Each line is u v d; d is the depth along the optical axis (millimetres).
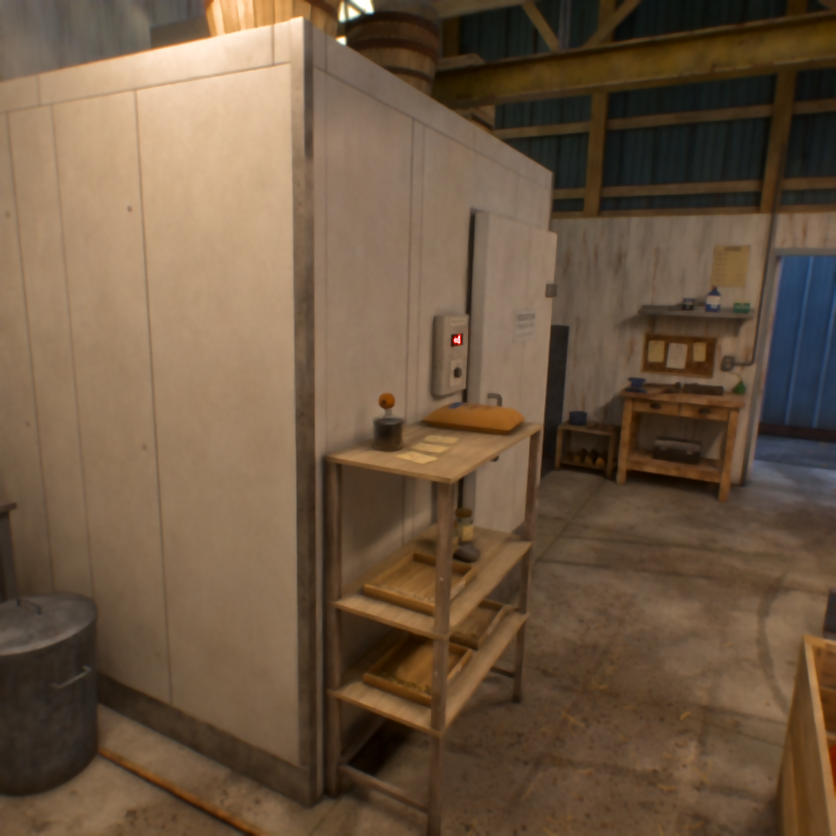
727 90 5465
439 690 1849
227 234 1847
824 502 5422
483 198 2763
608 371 6197
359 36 2376
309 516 1891
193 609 2206
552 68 2474
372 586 2010
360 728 2345
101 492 2343
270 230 1771
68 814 2042
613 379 6187
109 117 1995
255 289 1832
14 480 2609
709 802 2169
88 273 2169
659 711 2635
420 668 2176
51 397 2391
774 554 4288
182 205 1911
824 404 7681
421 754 2352
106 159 2033
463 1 4062
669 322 5860
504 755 2359
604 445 6339
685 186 5707
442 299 2522
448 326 2487
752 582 3856
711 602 3588
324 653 2062
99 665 2542
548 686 2780
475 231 2672
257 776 2189
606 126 5925
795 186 5318
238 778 2212
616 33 5797
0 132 2267
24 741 2060
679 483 5845
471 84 2635
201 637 2211
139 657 2405
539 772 2281
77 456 2376
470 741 2427
